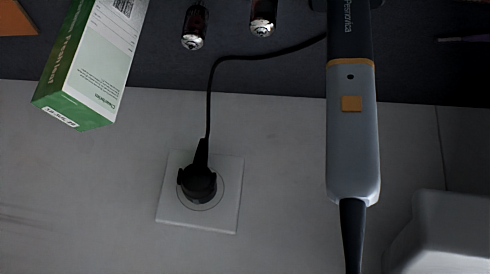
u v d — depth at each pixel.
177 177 0.443
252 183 0.458
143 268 0.438
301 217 0.426
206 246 0.434
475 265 0.274
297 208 0.432
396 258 0.332
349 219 0.227
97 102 0.343
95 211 0.487
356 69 0.265
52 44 0.528
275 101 0.505
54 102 0.344
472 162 0.411
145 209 0.473
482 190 0.395
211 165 0.472
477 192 0.396
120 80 0.366
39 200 0.513
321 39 0.403
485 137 0.420
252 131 0.491
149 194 0.482
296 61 0.445
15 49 0.559
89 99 0.339
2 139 0.579
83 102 0.334
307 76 0.462
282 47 0.432
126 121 0.544
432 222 0.280
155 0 0.420
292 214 0.430
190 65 0.496
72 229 0.482
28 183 0.530
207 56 0.475
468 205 0.280
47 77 0.357
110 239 0.464
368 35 0.278
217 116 0.514
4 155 0.563
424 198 0.290
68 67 0.336
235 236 0.432
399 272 0.331
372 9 0.363
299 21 0.396
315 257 0.402
